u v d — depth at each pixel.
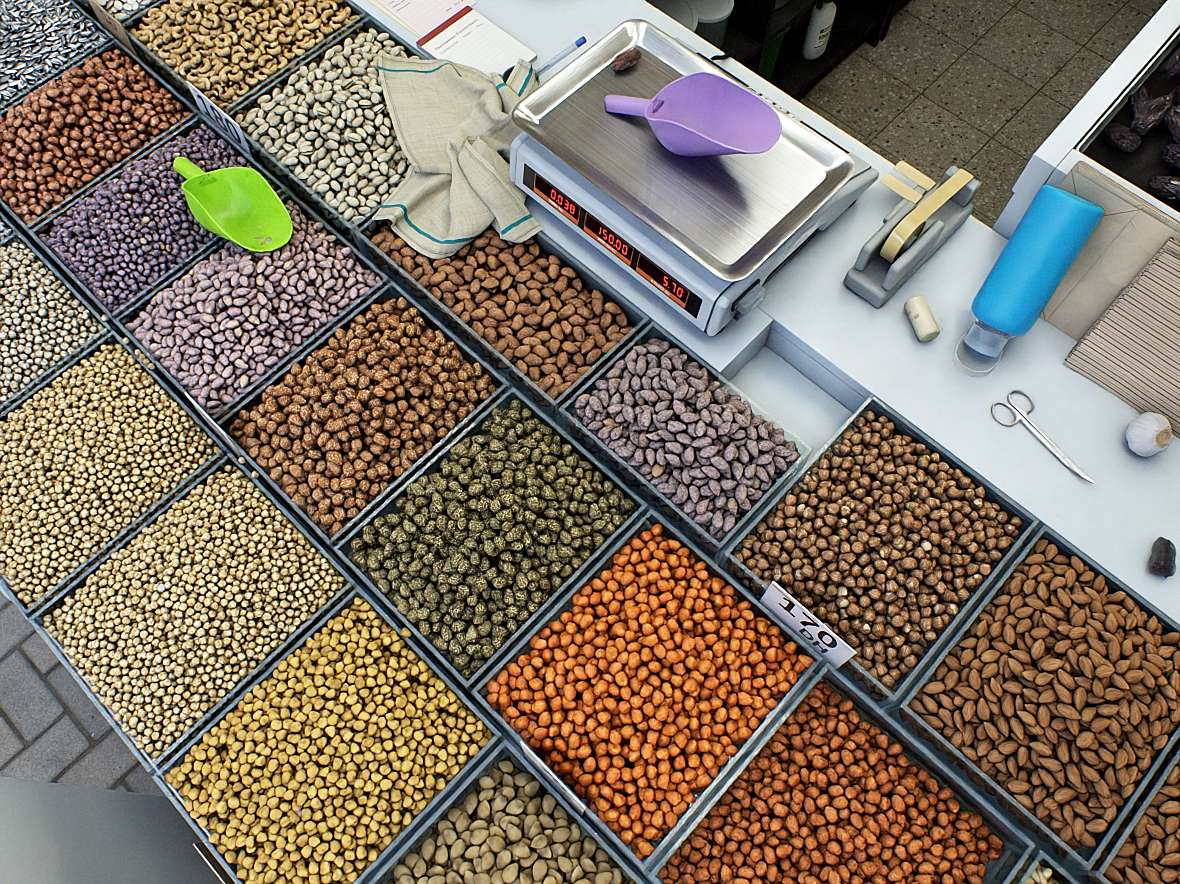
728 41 2.248
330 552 1.145
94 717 2.037
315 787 0.943
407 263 1.203
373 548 1.076
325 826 0.932
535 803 0.976
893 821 0.945
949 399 1.100
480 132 1.274
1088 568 1.013
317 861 0.927
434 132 1.258
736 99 1.080
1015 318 1.055
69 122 1.281
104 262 1.212
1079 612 0.957
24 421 1.136
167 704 0.989
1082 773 0.907
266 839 0.933
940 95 2.759
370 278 1.219
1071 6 2.906
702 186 1.090
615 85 1.158
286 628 1.032
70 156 1.284
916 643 0.988
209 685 0.995
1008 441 1.077
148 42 1.364
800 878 0.926
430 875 0.953
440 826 0.974
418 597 1.031
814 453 1.144
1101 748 0.910
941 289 1.165
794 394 1.178
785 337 1.160
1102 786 0.899
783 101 1.298
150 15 1.379
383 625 1.038
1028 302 1.045
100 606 1.041
